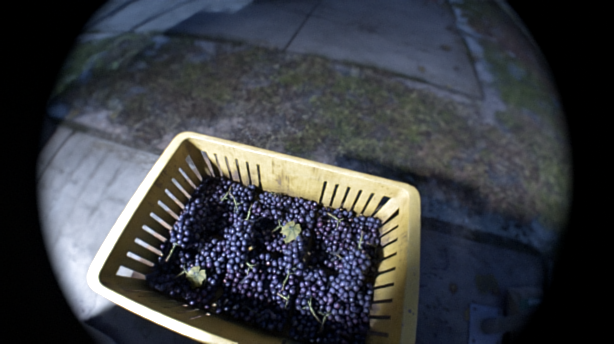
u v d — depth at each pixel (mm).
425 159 1340
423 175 1272
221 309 483
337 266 550
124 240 431
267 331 490
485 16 2935
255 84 1637
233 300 502
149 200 484
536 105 1761
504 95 1785
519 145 1478
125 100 1489
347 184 553
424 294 948
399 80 1759
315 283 533
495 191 1248
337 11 2432
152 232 1026
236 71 1710
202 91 1561
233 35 2017
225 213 594
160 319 349
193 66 1718
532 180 1312
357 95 1631
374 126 1460
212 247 563
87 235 987
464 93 1764
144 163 1224
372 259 554
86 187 1123
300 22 2218
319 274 531
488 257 1043
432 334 861
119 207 1078
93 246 963
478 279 981
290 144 1347
